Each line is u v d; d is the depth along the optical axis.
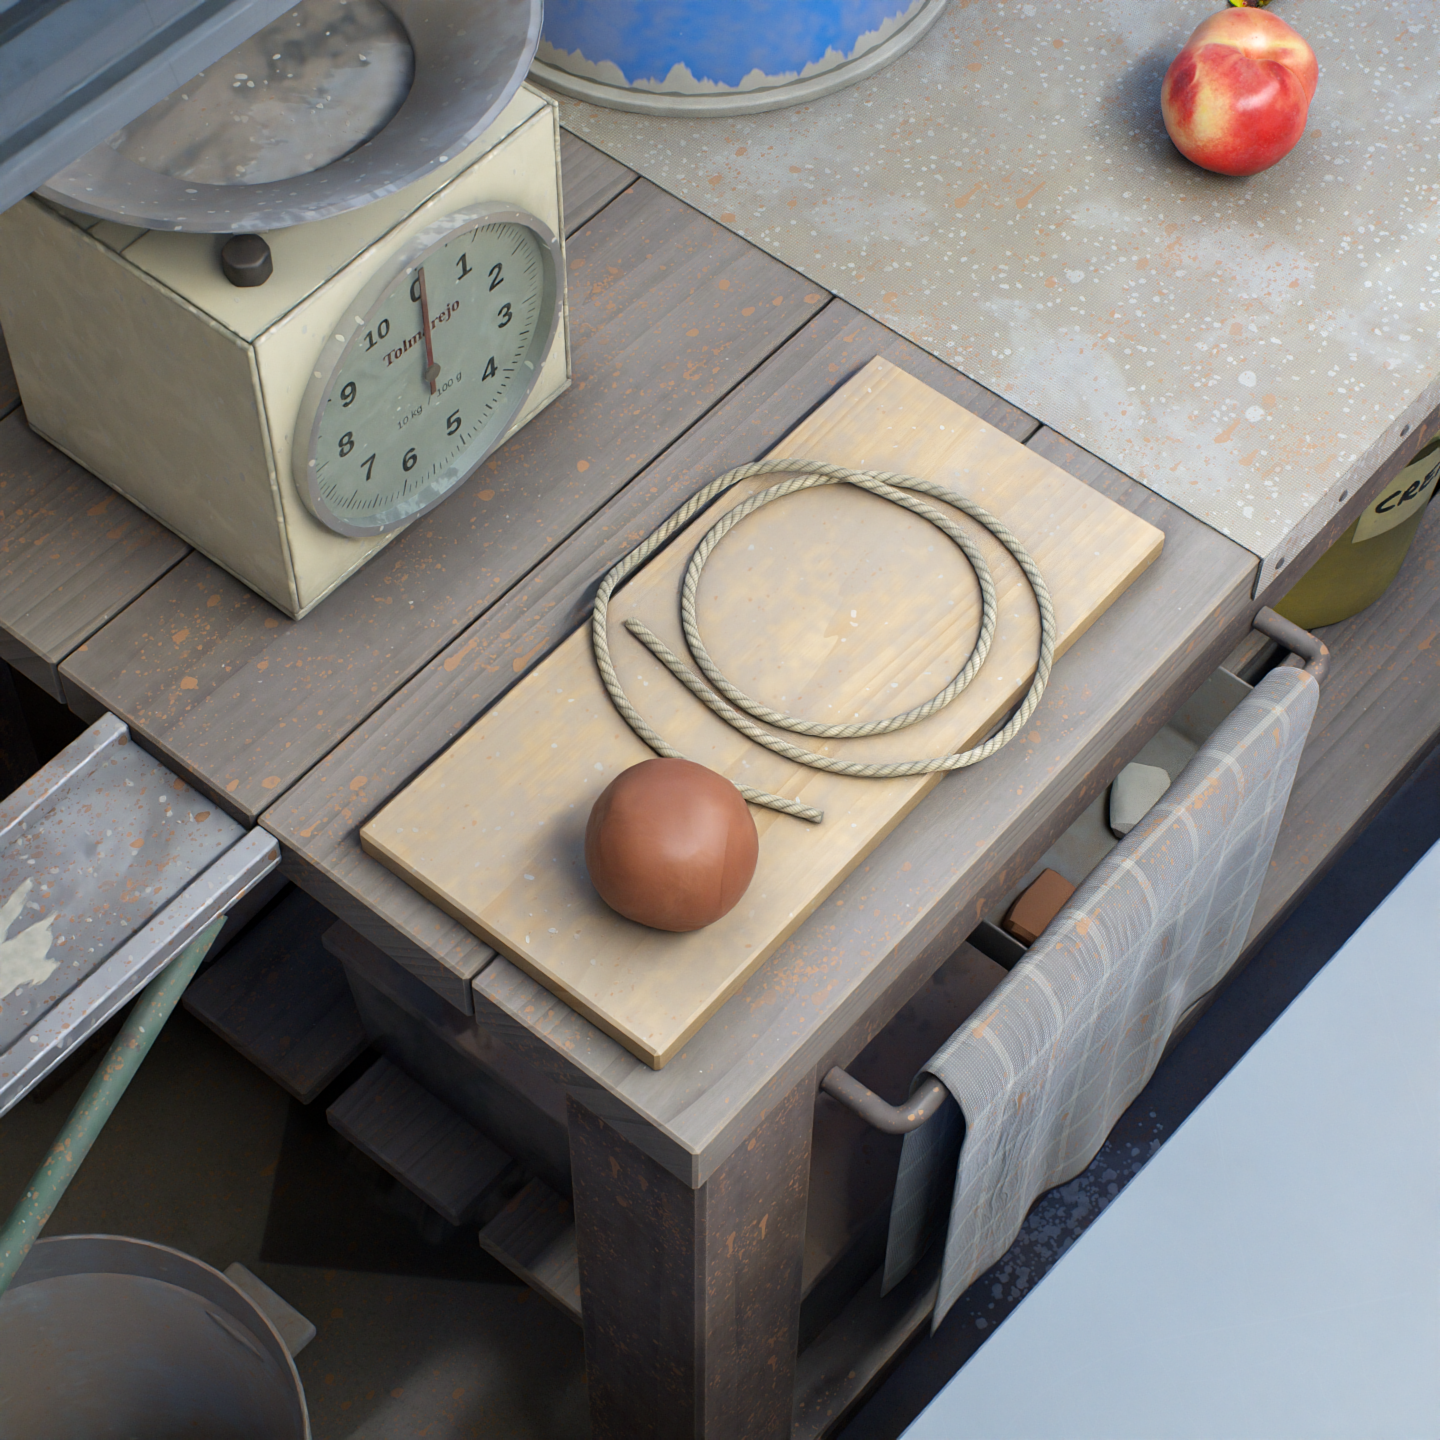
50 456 1.637
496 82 1.396
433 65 1.435
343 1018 2.161
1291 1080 1.500
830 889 1.477
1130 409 1.654
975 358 1.674
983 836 1.502
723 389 1.664
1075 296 1.700
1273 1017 2.334
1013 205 1.739
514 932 1.450
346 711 1.544
